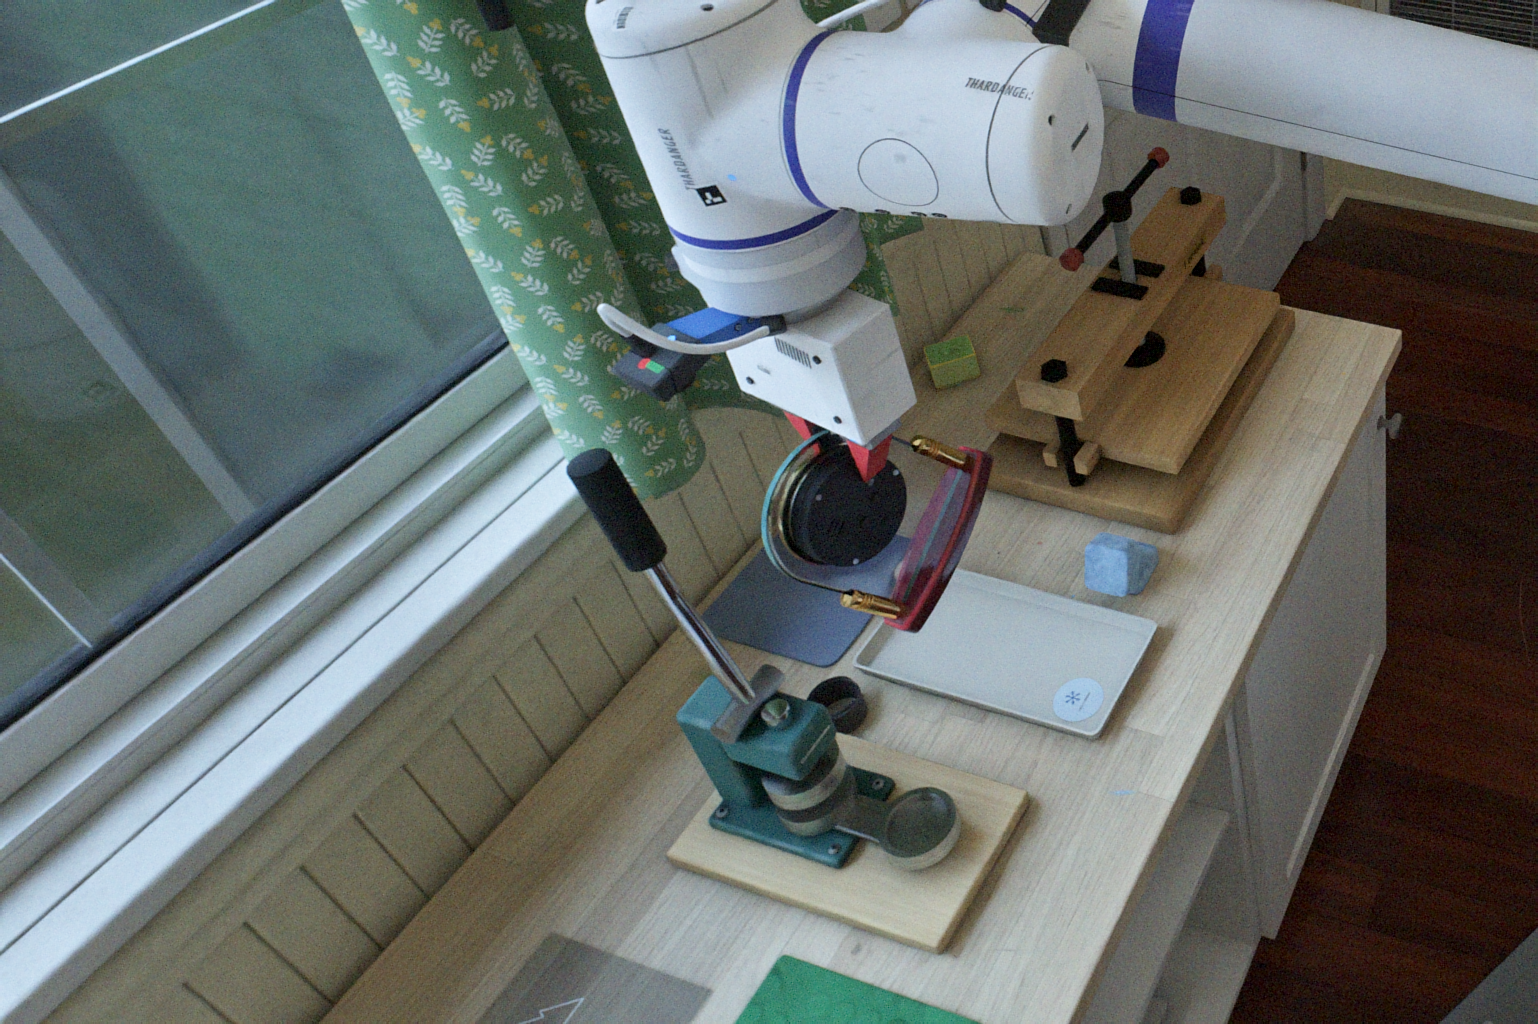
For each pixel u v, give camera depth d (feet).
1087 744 3.944
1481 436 8.469
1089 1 2.543
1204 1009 5.355
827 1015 3.312
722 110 2.230
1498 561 7.657
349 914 3.398
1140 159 7.084
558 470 3.727
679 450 3.660
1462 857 6.232
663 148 2.264
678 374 2.390
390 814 3.450
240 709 3.104
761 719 3.409
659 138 2.252
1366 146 2.672
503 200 3.043
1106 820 3.754
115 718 3.014
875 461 2.863
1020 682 4.095
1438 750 6.677
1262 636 4.352
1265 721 4.840
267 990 3.216
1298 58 2.606
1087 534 4.589
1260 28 2.612
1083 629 4.258
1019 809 3.719
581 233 3.205
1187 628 4.284
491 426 3.779
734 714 3.339
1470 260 9.959
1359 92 2.612
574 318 3.266
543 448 3.794
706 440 4.251
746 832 3.592
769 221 2.377
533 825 3.706
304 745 3.043
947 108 2.204
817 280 2.504
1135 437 4.591
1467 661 7.105
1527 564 7.644
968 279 5.648
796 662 4.150
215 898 2.963
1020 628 4.256
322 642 3.256
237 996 3.147
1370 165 2.748
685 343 2.370
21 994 2.595
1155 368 4.877
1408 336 9.241
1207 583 4.431
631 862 3.628
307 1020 3.332
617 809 3.749
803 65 2.245
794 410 2.758
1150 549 4.470
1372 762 6.617
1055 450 4.533
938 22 2.354
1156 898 4.668
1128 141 6.905
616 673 4.120
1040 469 4.689
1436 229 10.269
